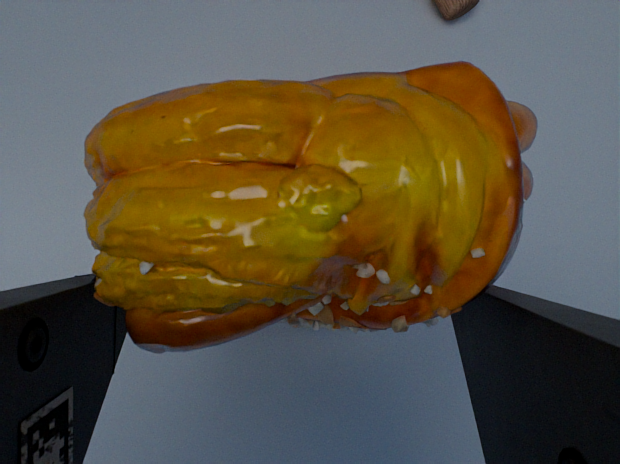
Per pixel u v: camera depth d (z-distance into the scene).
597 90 0.163
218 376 0.162
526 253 0.164
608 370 0.056
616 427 0.054
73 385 0.087
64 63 0.157
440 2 0.152
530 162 0.163
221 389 0.163
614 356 0.055
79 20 0.157
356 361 0.164
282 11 0.159
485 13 0.161
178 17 0.158
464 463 0.166
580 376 0.061
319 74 0.160
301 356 0.163
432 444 0.166
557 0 0.162
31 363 0.073
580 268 0.165
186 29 0.158
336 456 0.165
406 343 0.164
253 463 0.164
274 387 0.163
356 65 0.160
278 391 0.163
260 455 0.164
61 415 0.082
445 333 0.165
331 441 0.165
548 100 0.163
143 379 0.162
